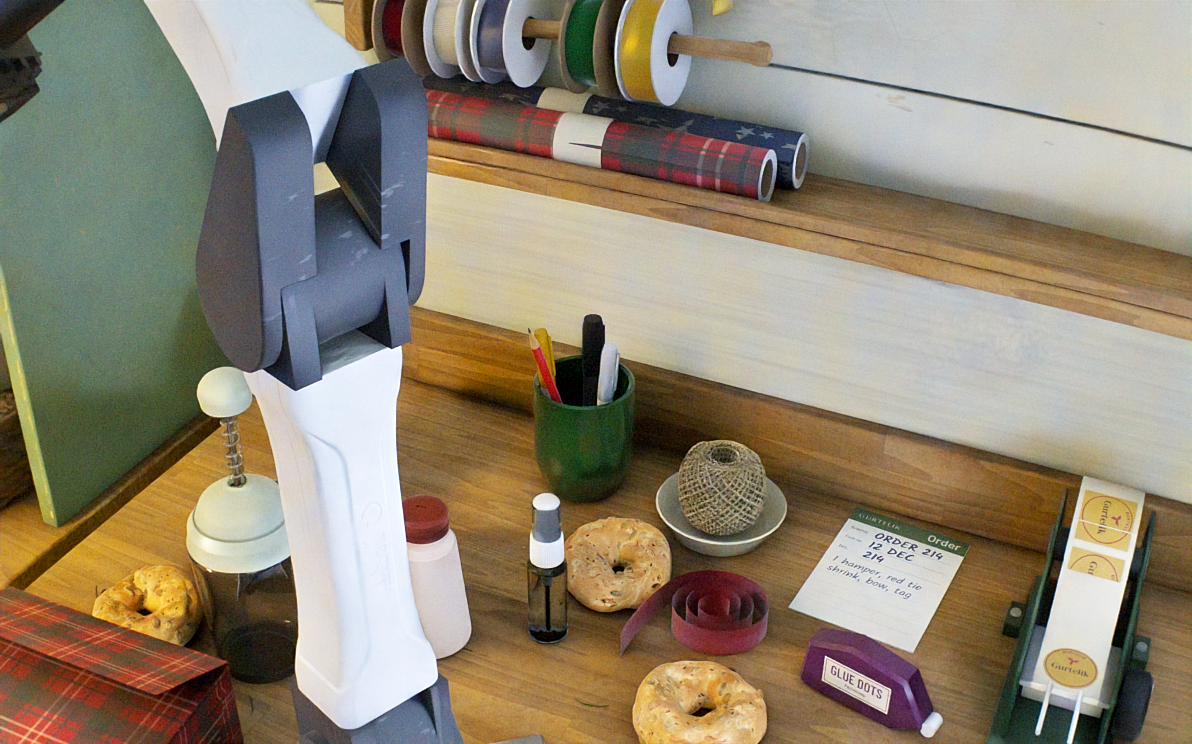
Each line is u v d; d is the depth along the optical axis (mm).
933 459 1098
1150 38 870
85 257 1185
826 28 981
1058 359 1030
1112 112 906
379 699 703
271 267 566
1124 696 869
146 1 617
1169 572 1038
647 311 1191
